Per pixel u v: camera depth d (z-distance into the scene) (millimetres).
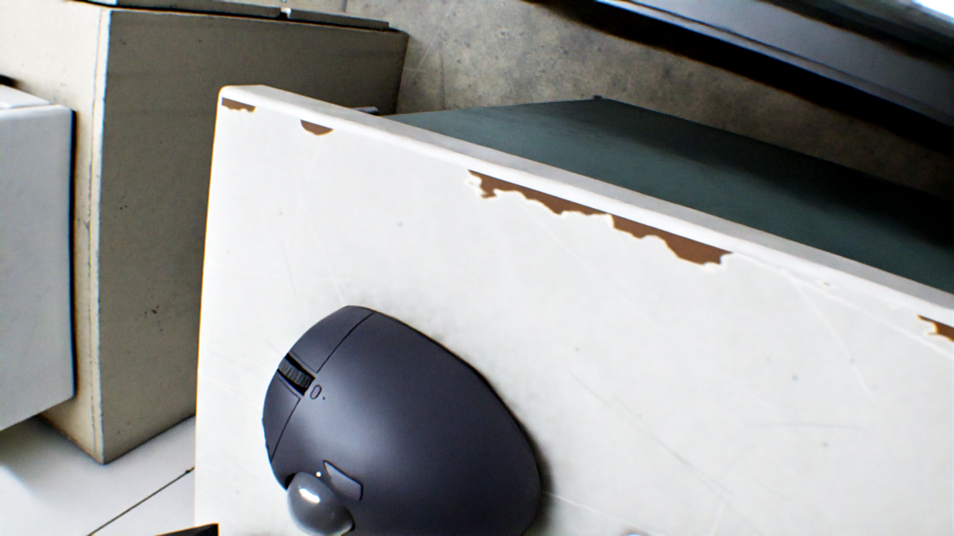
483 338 296
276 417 283
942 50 706
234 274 351
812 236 381
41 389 797
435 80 1277
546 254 275
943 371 219
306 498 269
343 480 266
